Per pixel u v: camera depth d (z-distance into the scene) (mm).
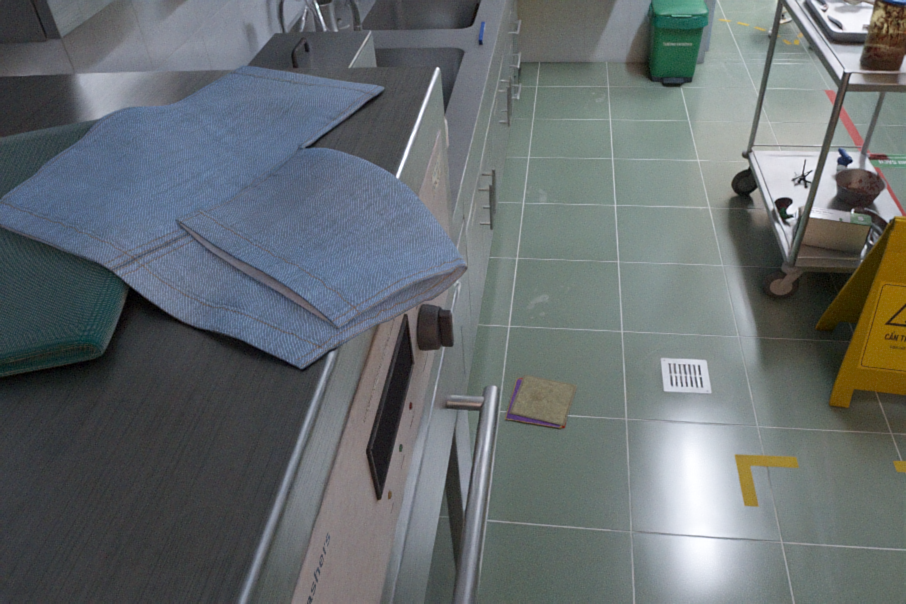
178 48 1634
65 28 799
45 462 367
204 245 495
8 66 1123
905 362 2113
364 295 446
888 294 2044
